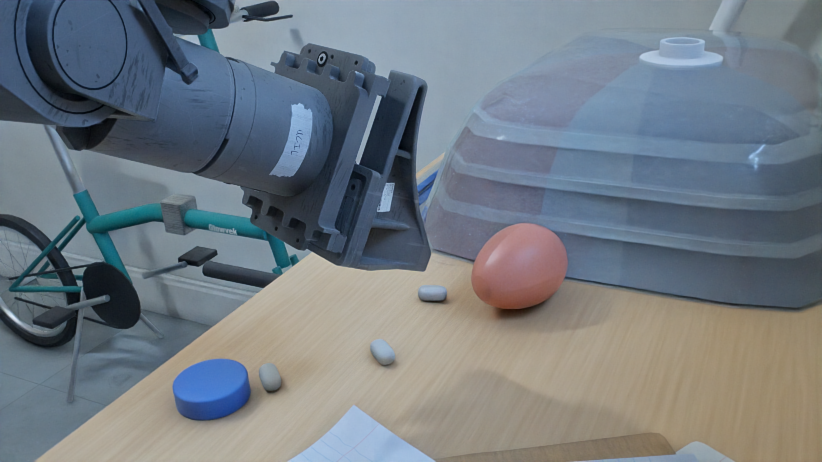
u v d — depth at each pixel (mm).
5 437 1884
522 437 428
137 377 2096
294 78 400
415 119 384
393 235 421
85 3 246
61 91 252
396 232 422
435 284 598
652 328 525
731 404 446
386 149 378
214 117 325
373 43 1742
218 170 346
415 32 1686
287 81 365
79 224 2002
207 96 322
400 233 425
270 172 358
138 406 470
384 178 378
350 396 470
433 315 554
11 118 255
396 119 377
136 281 2406
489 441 426
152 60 277
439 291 567
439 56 1683
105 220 1891
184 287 2319
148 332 2313
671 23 1451
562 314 548
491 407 454
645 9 1462
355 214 377
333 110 374
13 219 2073
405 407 458
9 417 1958
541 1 1541
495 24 1601
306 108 362
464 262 630
